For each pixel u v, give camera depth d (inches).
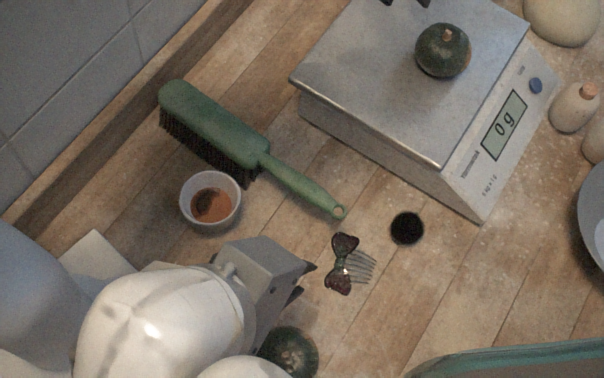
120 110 29.96
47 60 24.61
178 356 13.07
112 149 31.39
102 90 29.36
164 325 13.05
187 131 31.12
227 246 17.49
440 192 31.42
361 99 30.57
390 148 30.86
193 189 29.88
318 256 30.67
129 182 31.31
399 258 31.00
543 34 37.24
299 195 29.15
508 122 32.73
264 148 29.90
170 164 31.94
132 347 12.90
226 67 34.74
